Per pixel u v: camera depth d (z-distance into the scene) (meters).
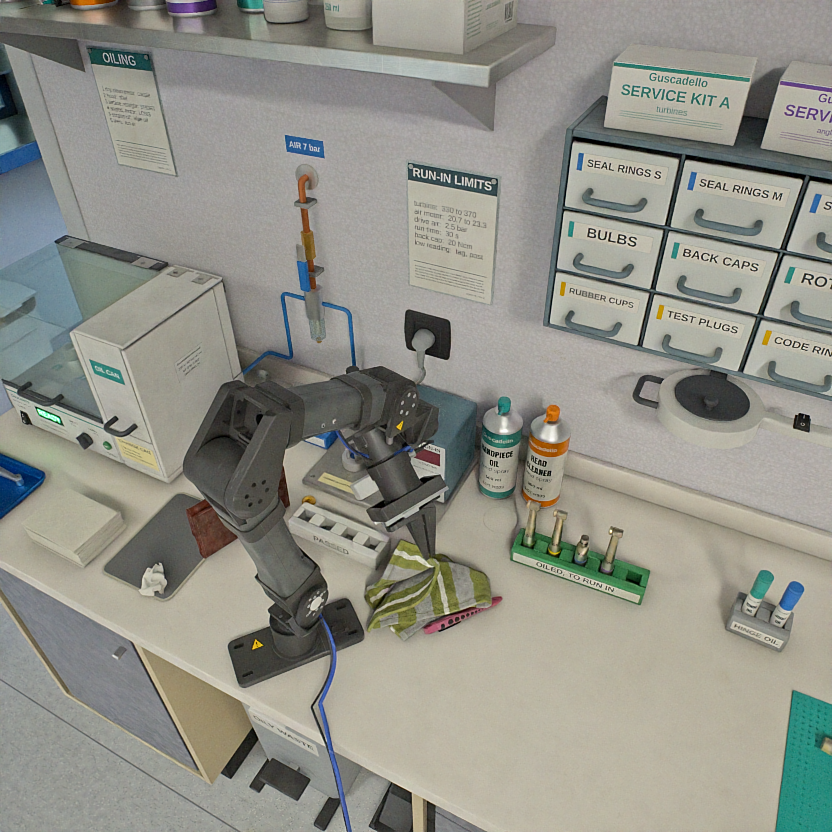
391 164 1.069
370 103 1.024
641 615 1.035
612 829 0.810
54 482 1.255
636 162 0.751
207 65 1.114
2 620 2.064
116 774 1.721
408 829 1.592
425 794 0.854
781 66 0.763
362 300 1.262
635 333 0.875
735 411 0.940
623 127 0.761
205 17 0.907
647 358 1.063
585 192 0.782
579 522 1.176
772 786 0.843
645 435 1.150
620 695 0.939
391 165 1.070
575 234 0.833
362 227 1.166
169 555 1.123
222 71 1.108
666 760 0.871
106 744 1.779
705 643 0.997
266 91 1.093
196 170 1.261
